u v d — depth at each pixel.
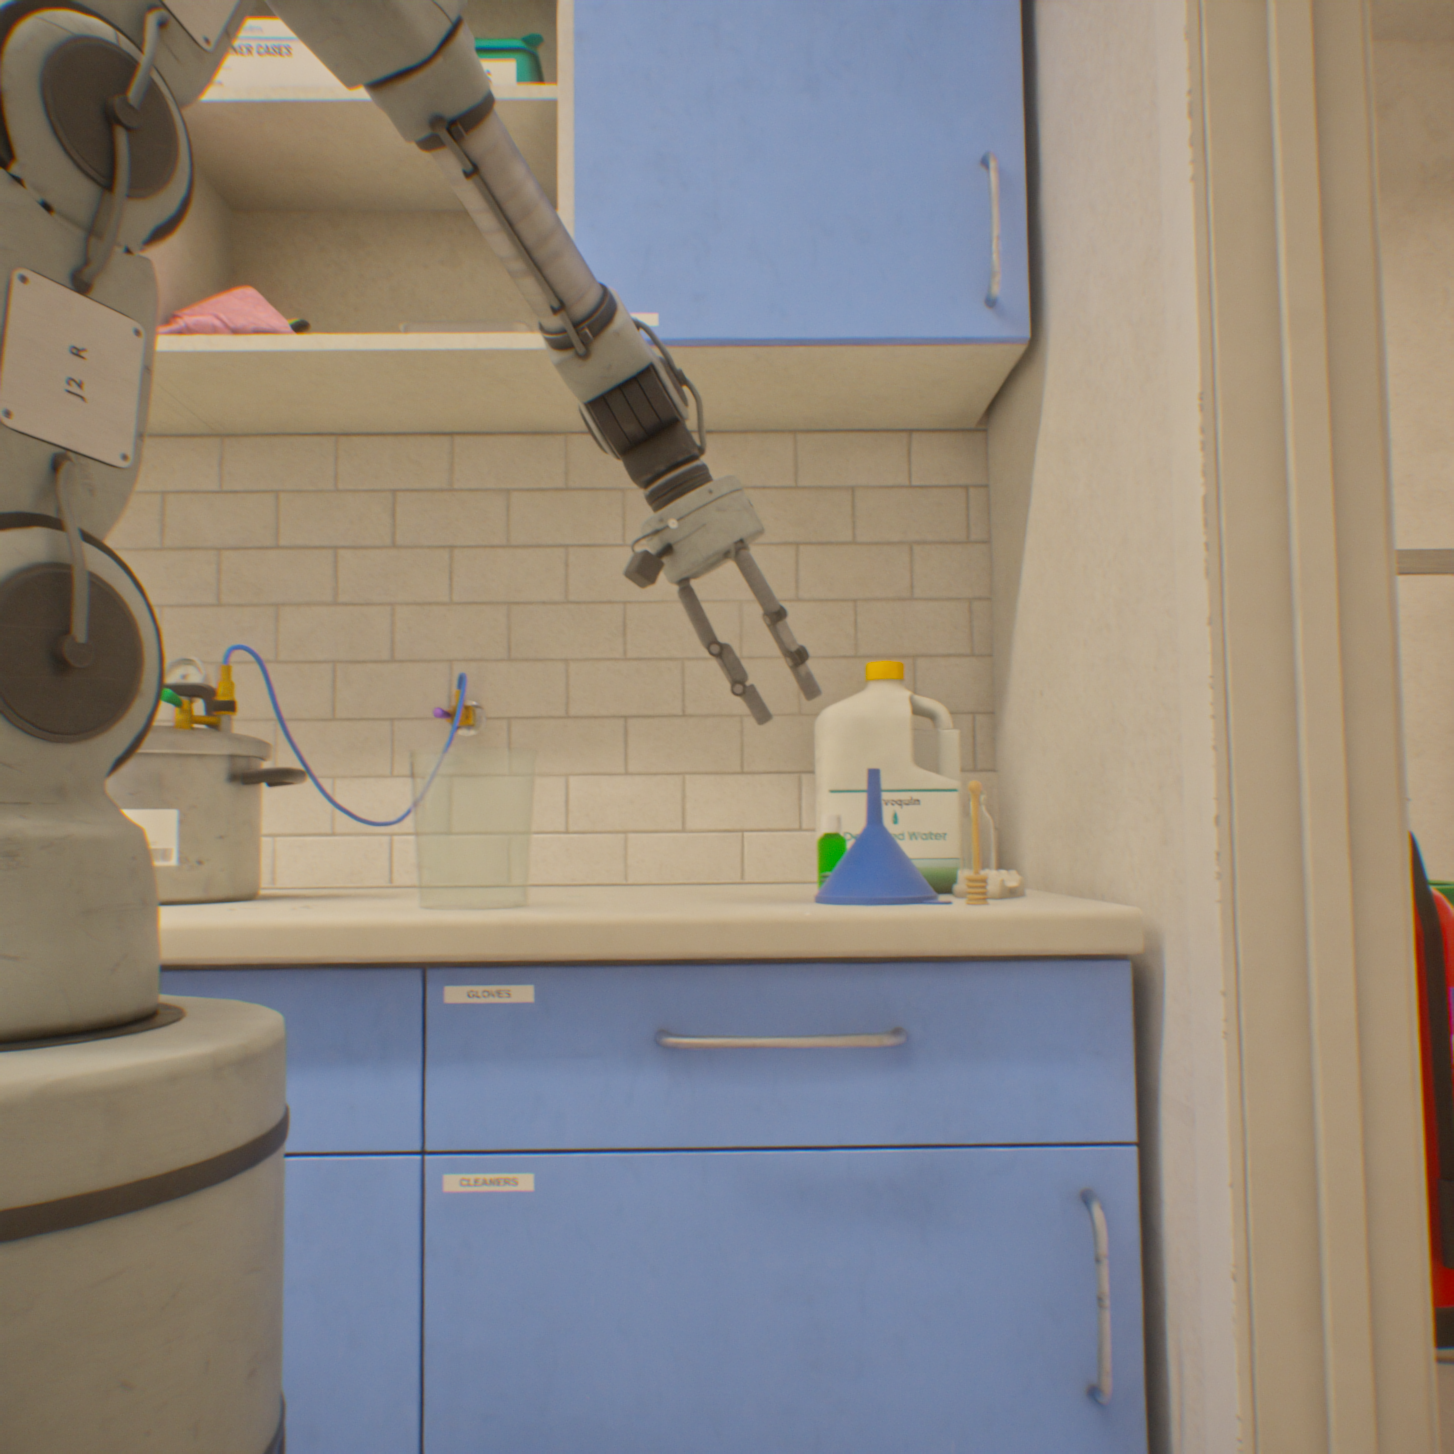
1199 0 1.005
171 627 1.729
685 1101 1.106
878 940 1.093
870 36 1.463
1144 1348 1.162
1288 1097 0.939
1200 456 0.980
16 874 0.583
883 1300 1.096
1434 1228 1.097
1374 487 0.972
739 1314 1.094
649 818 1.717
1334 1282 0.918
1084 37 1.304
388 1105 1.104
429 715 1.724
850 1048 1.111
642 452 1.173
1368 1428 0.911
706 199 1.448
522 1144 1.102
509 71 1.547
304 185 1.686
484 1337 1.091
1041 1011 1.115
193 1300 0.551
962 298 1.442
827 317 1.439
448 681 1.728
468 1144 1.102
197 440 1.747
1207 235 0.991
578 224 1.444
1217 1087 0.960
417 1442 1.084
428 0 0.909
